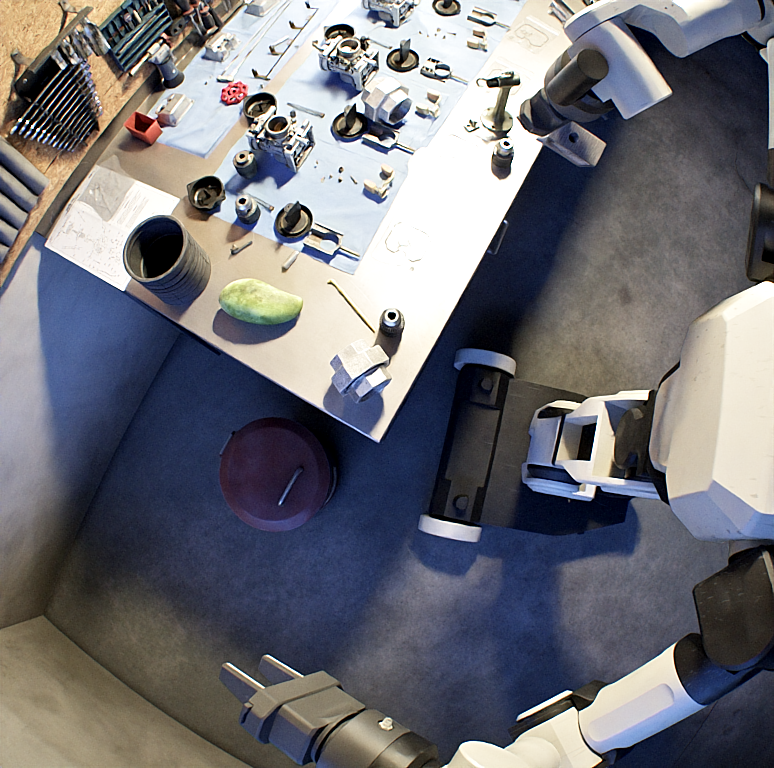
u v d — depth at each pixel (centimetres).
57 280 111.4
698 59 206.6
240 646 166.5
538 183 193.2
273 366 91.2
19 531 136.3
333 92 101.2
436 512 154.8
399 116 97.4
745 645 35.0
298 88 101.7
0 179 72.8
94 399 152.2
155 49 90.6
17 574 142.1
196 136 100.3
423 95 100.4
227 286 88.8
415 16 105.1
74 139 88.7
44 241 100.4
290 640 166.7
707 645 38.9
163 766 129.7
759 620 35.1
